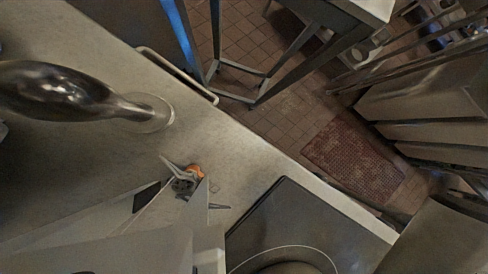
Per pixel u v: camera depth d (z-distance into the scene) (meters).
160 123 0.128
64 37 0.120
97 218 0.054
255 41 1.114
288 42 1.192
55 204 0.117
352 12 0.204
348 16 0.212
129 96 0.122
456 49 0.575
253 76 1.104
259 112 1.114
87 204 0.122
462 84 0.663
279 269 0.154
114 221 0.063
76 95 0.055
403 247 0.072
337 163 1.289
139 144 0.133
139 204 0.079
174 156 0.141
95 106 0.063
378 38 1.112
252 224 0.157
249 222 0.156
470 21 0.582
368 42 1.029
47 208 0.116
